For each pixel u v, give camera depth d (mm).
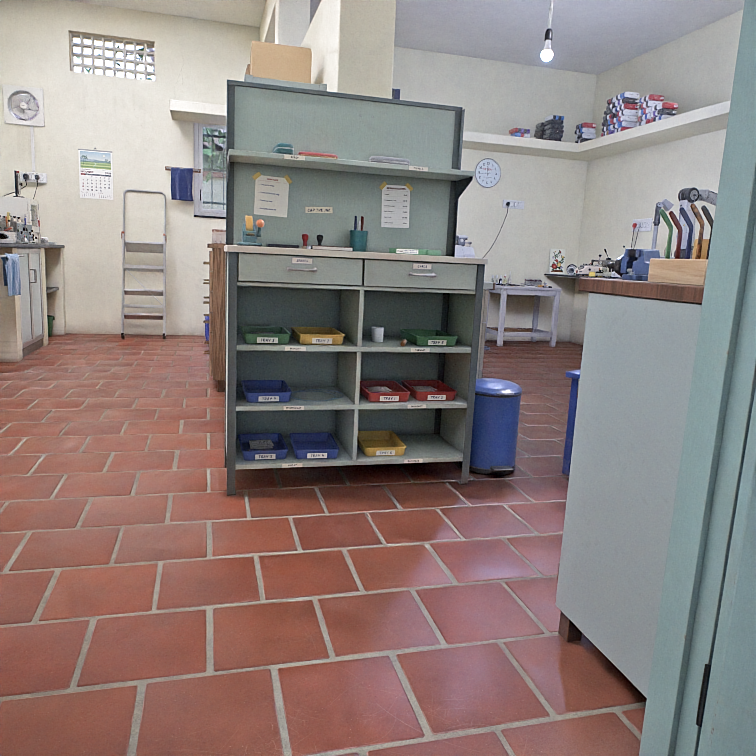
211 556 1864
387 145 2583
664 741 1036
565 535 1507
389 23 2528
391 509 2276
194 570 1774
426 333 2690
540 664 1432
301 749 1152
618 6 5319
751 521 876
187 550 1890
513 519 2241
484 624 1580
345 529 2090
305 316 2628
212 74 6207
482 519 2228
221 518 2129
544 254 7463
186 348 5729
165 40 6050
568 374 2683
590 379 1409
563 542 1515
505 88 6976
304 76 3023
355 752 1151
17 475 2431
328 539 2010
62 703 1236
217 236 3923
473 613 1627
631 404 1273
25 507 2138
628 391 1282
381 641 1489
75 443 2849
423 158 2630
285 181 2507
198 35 6113
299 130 2486
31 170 5967
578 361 6136
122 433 3043
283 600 1647
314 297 2622
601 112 7131
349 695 1300
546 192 7325
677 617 1008
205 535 1995
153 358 5129
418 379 2807
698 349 966
